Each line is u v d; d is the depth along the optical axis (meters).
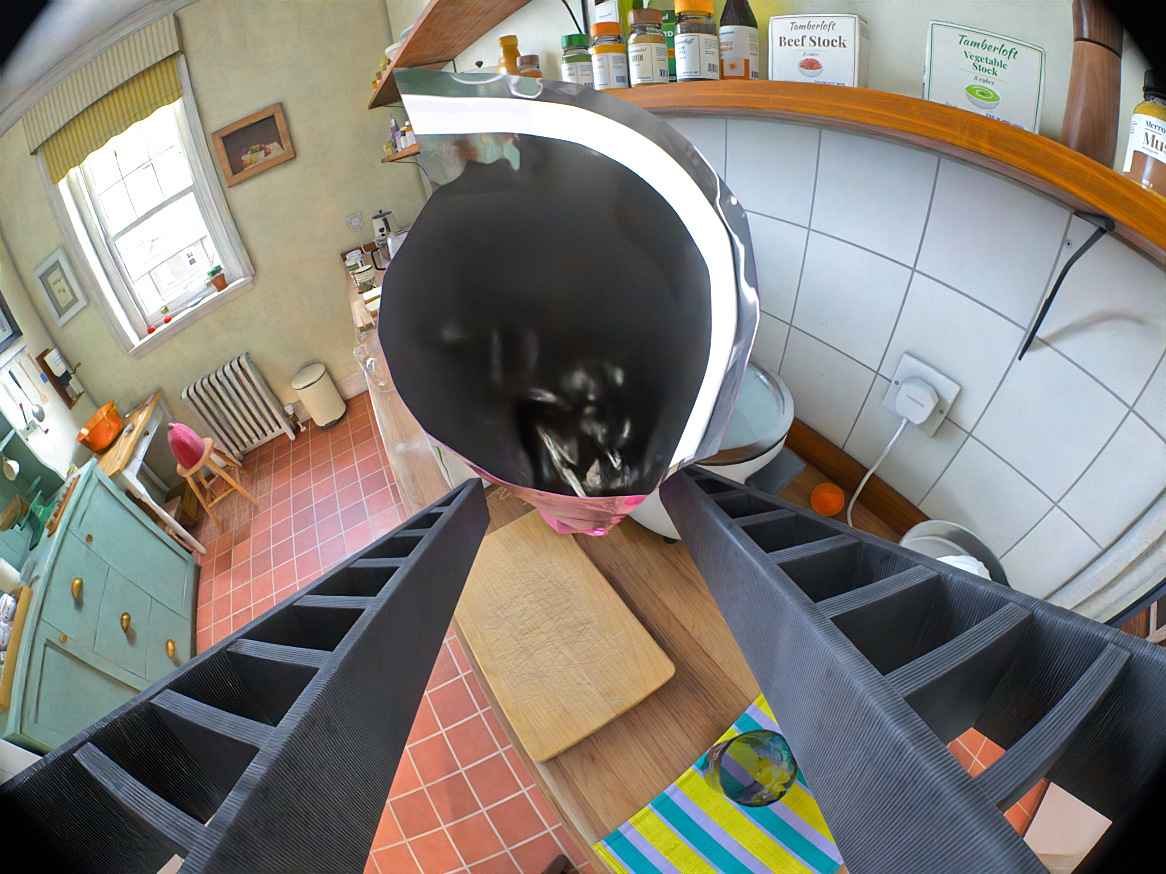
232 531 1.695
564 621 0.435
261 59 1.023
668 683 0.382
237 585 1.441
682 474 0.089
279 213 1.611
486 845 0.744
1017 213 0.186
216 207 1.349
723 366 0.056
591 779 0.311
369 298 1.241
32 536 0.545
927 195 0.266
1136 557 0.118
